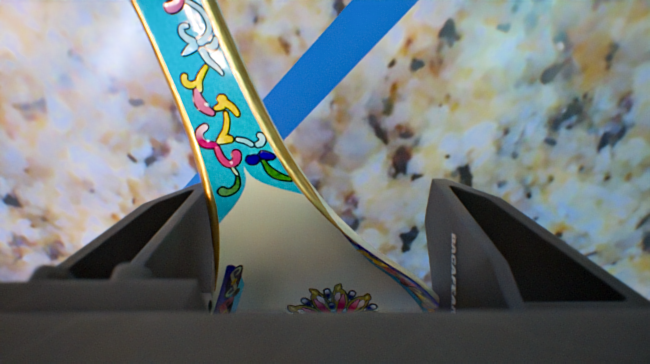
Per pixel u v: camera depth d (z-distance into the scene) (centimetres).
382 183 15.1
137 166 14.9
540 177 14.9
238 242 9.6
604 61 13.1
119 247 8.5
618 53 13.0
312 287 11.3
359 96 13.7
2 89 13.8
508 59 13.1
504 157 14.5
